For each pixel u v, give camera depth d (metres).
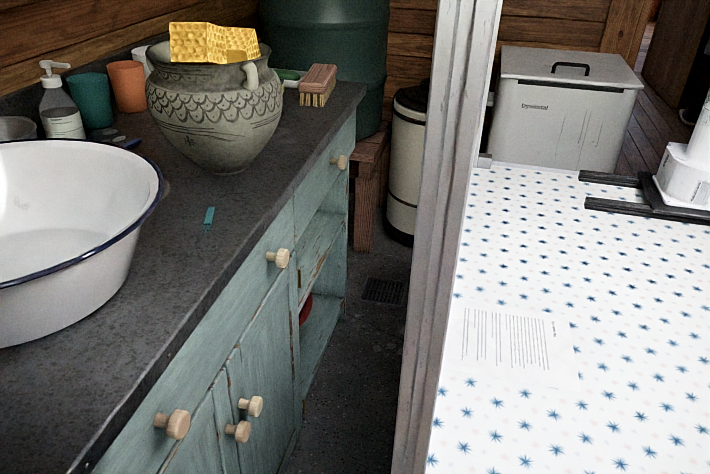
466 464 0.577
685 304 0.820
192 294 0.663
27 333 0.571
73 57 1.158
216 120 0.818
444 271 0.364
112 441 0.514
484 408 0.641
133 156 0.733
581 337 0.751
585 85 1.696
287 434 1.259
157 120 0.852
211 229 0.793
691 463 0.585
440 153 0.323
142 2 1.361
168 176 0.937
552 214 1.046
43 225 0.779
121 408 0.521
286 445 1.264
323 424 1.504
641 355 0.724
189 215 0.825
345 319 1.869
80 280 0.566
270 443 1.131
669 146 1.086
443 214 0.350
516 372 0.691
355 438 1.468
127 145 1.028
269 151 1.039
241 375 0.889
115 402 0.520
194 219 0.816
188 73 0.799
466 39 0.293
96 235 0.767
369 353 1.743
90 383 0.540
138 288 0.671
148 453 0.626
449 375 0.684
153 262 0.718
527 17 2.113
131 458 0.591
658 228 1.011
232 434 0.887
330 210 1.641
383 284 2.058
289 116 1.207
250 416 0.980
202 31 0.764
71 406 0.515
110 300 0.650
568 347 0.732
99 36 1.235
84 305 0.601
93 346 0.583
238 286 0.821
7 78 1.003
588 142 1.780
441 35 0.288
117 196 0.751
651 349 0.734
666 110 3.911
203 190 0.896
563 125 1.770
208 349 0.747
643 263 0.911
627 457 0.589
